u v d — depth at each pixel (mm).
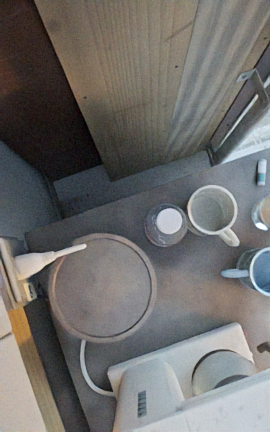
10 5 539
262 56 821
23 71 723
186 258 678
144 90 792
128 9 506
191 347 633
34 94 827
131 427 403
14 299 474
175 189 689
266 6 615
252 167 692
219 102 1040
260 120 975
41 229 684
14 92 787
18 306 479
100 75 663
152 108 913
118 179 1583
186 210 620
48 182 1606
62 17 475
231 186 689
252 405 403
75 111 993
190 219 589
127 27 547
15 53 658
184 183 690
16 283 475
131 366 630
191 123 1148
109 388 658
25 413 253
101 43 565
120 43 584
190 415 402
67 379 888
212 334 637
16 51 653
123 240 516
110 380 630
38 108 900
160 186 690
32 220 1107
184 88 854
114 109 837
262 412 402
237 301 671
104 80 687
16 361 270
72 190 1602
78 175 1607
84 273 515
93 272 515
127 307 511
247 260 613
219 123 1262
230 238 602
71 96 900
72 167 1498
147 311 507
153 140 1191
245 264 615
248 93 1047
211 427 401
